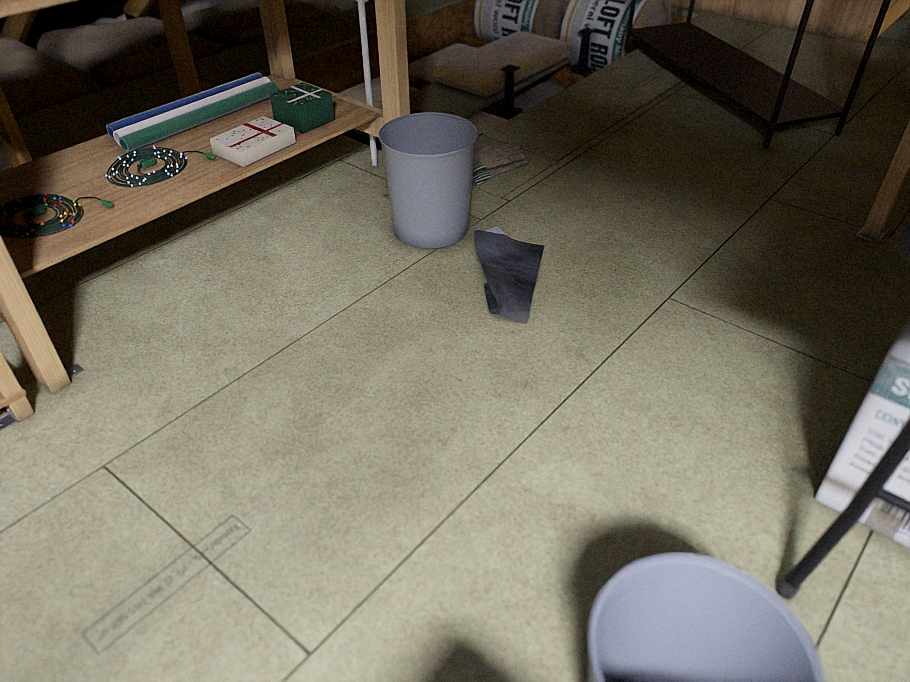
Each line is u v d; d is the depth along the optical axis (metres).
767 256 1.993
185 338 1.744
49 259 1.566
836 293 1.865
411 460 1.455
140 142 1.943
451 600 1.225
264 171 2.379
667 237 2.069
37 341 1.525
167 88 2.899
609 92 2.855
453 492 1.394
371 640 1.174
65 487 1.411
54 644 1.176
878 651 1.162
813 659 0.860
